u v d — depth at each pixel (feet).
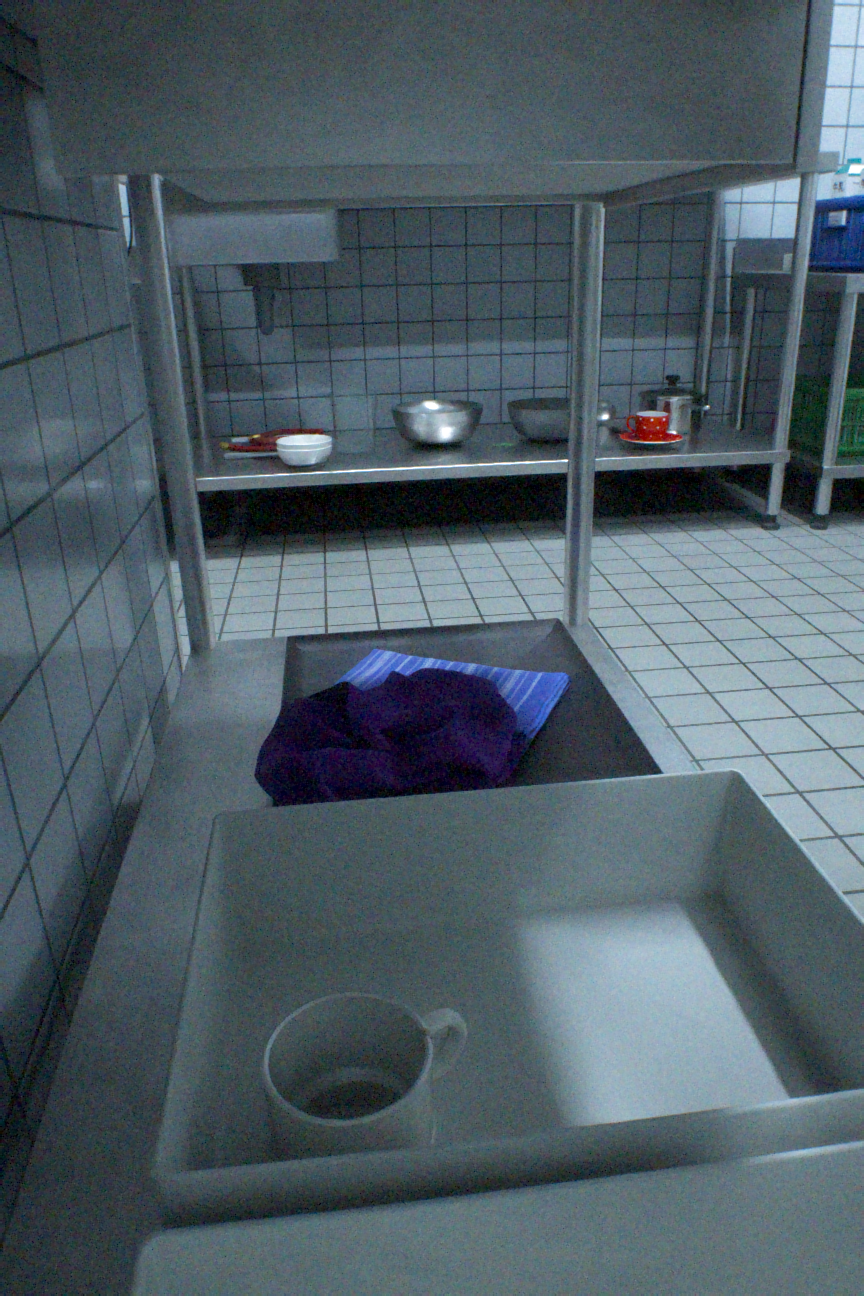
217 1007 1.737
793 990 1.849
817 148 1.885
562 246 8.236
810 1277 1.278
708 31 1.778
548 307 8.433
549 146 1.830
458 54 1.747
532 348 8.562
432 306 8.315
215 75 1.715
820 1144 1.282
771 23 1.783
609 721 2.908
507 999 1.907
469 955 2.032
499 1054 1.773
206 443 8.147
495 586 6.355
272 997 1.928
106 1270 1.404
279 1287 1.151
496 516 8.082
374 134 1.786
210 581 6.624
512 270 8.270
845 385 7.002
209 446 8.004
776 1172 1.173
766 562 6.700
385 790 2.472
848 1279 1.292
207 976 1.654
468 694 2.932
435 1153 1.196
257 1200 1.194
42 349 2.238
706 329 8.425
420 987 1.946
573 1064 1.745
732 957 2.000
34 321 2.187
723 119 1.844
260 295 7.250
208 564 7.005
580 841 2.093
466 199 3.122
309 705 2.905
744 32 1.785
